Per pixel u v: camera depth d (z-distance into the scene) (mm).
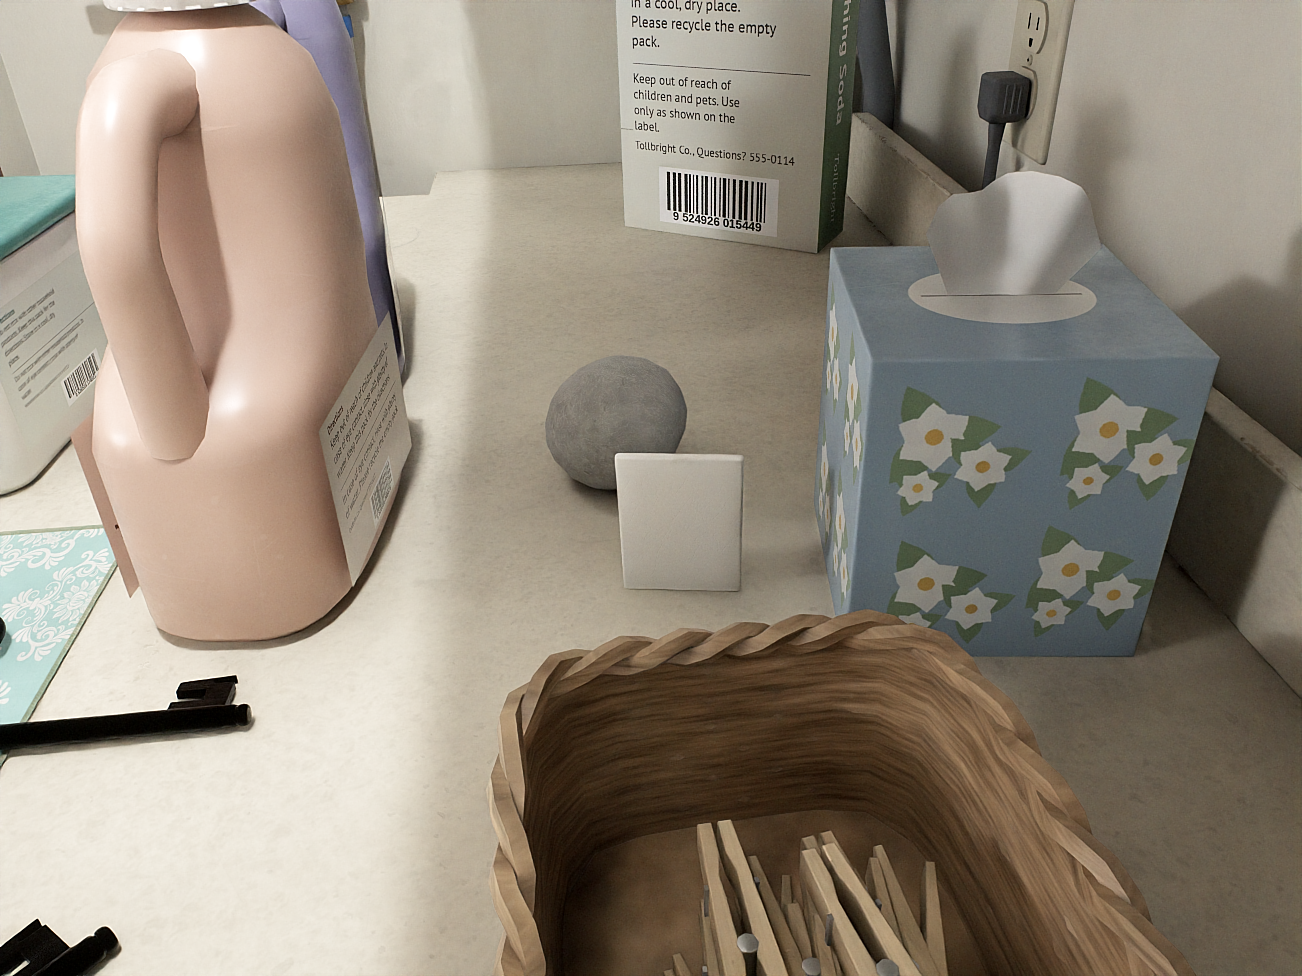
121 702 396
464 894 320
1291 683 384
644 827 330
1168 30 515
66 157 995
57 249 563
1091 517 369
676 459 400
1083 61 599
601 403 481
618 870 320
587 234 854
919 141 877
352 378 436
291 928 311
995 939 283
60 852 337
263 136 381
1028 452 356
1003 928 278
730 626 310
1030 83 647
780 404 590
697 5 751
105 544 485
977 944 292
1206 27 485
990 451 356
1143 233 550
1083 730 371
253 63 381
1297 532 375
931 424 351
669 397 491
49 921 315
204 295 395
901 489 365
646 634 422
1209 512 426
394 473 499
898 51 914
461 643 420
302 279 407
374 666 410
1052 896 256
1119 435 351
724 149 794
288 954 304
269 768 366
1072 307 373
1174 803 342
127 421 377
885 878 268
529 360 649
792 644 311
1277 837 330
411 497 516
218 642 425
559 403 493
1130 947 221
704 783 328
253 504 386
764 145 777
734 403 592
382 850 334
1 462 516
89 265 334
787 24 727
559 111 1015
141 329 345
